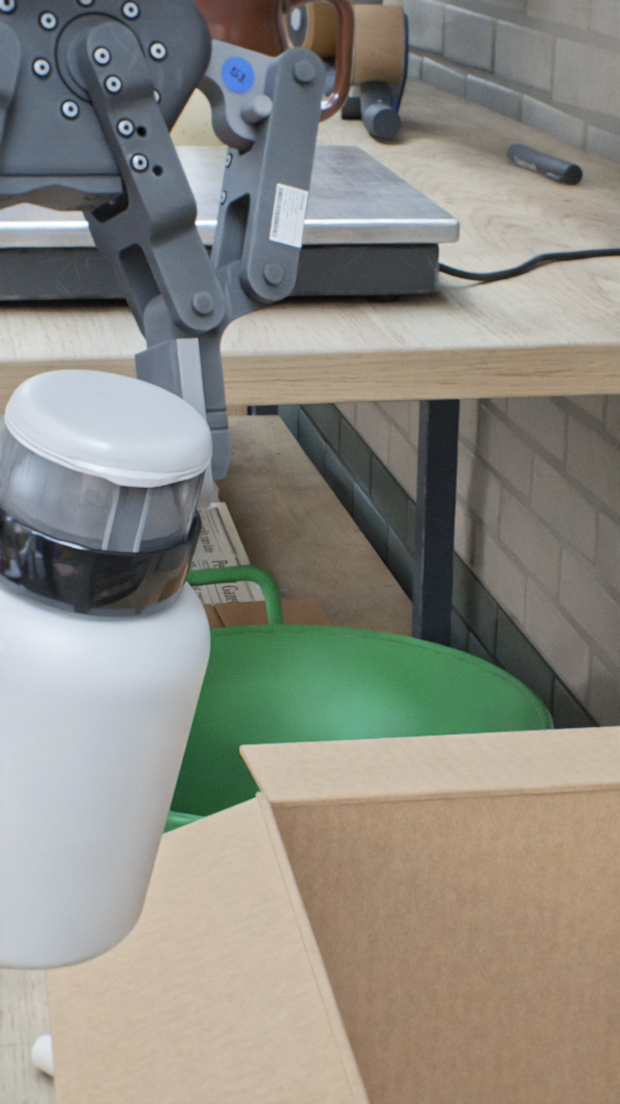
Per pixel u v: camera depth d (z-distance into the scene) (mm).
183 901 791
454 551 2696
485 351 1200
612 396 2064
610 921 898
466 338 1214
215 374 470
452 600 2704
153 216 455
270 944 742
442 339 1210
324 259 1273
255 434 3522
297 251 476
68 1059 718
